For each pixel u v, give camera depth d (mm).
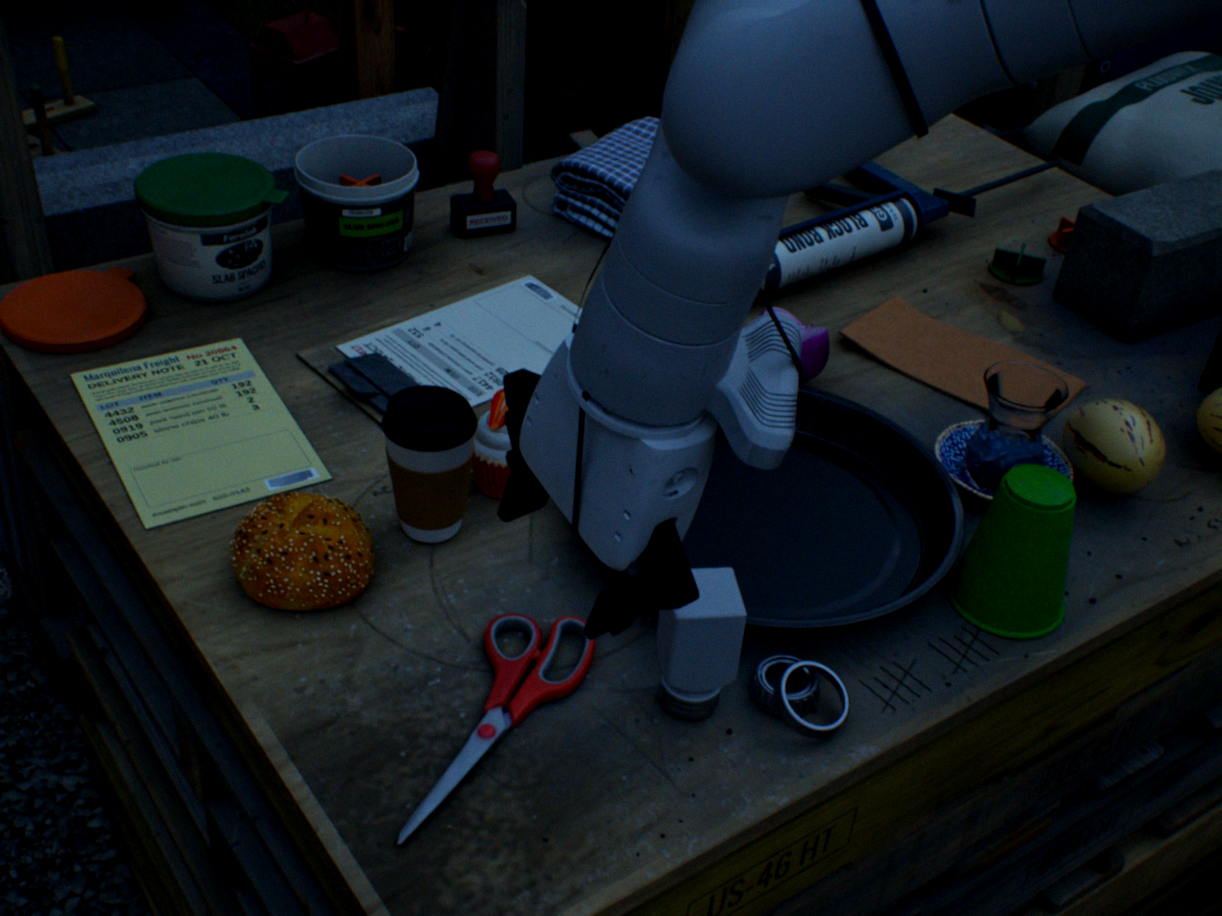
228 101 3429
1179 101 1749
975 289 1402
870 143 531
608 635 977
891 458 1145
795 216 1497
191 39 3702
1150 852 1394
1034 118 2230
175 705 1109
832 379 1254
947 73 508
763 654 974
